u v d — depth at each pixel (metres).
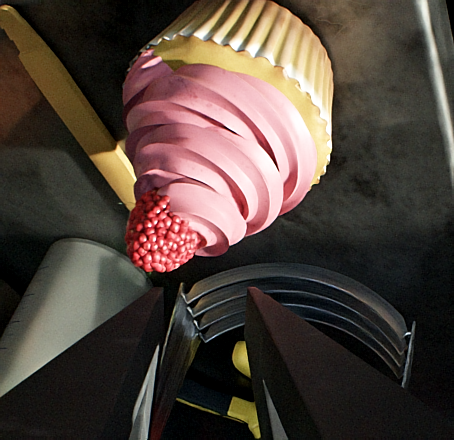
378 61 0.187
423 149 0.214
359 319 0.302
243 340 0.371
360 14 0.174
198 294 0.288
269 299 0.113
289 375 0.089
